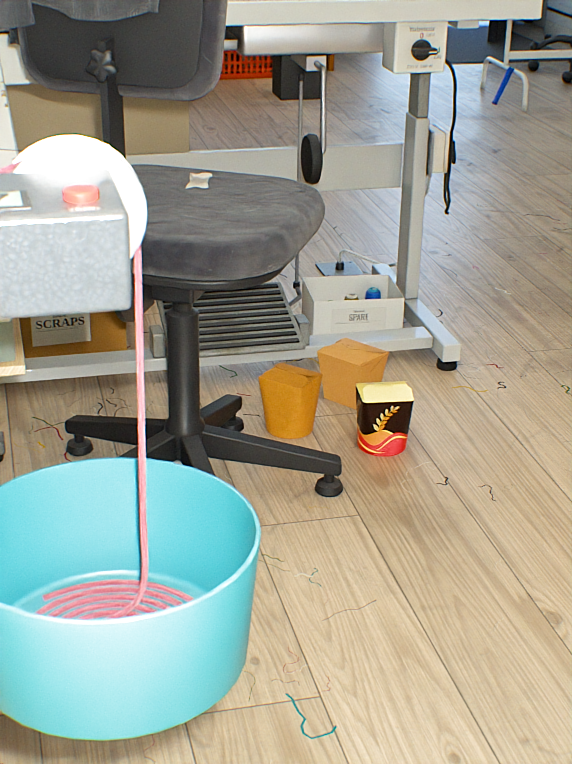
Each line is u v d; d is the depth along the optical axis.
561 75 5.424
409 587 1.894
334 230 3.438
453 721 1.621
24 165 0.634
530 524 2.064
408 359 2.660
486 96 5.013
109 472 0.829
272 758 1.553
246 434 2.114
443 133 2.655
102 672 0.681
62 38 1.615
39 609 0.810
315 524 2.053
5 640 0.687
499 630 1.800
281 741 1.581
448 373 2.599
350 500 2.125
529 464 2.250
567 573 1.935
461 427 2.377
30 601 0.824
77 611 0.809
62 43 1.618
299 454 2.105
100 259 0.580
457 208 3.641
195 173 2.058
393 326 2.733
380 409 2.229
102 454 2.258
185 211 1.870
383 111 4.743
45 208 0.575
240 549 0.792
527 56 4.924
